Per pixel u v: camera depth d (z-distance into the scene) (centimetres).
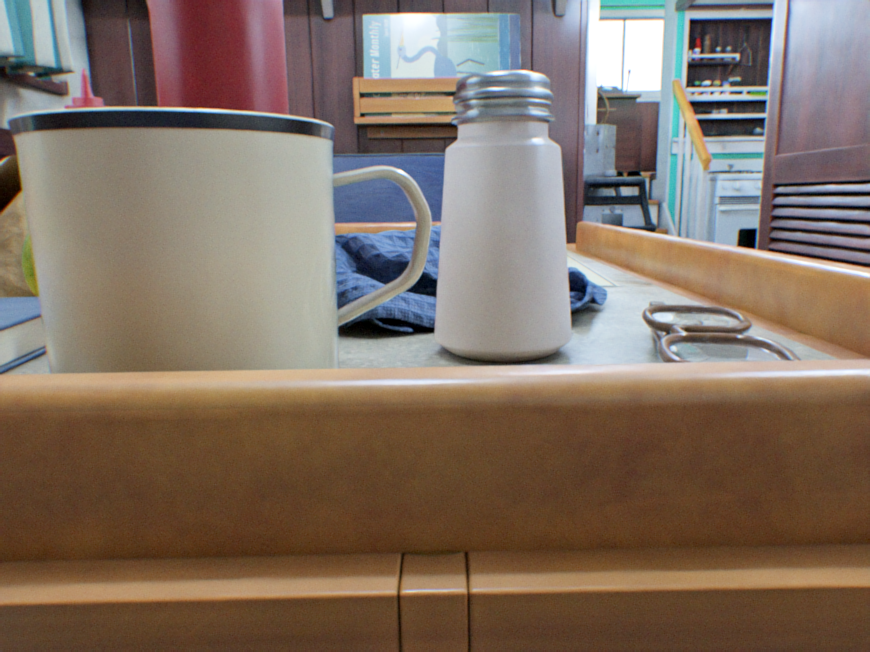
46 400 12.1
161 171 16.5
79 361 17.8
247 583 11.7
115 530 12.4
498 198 25.3
